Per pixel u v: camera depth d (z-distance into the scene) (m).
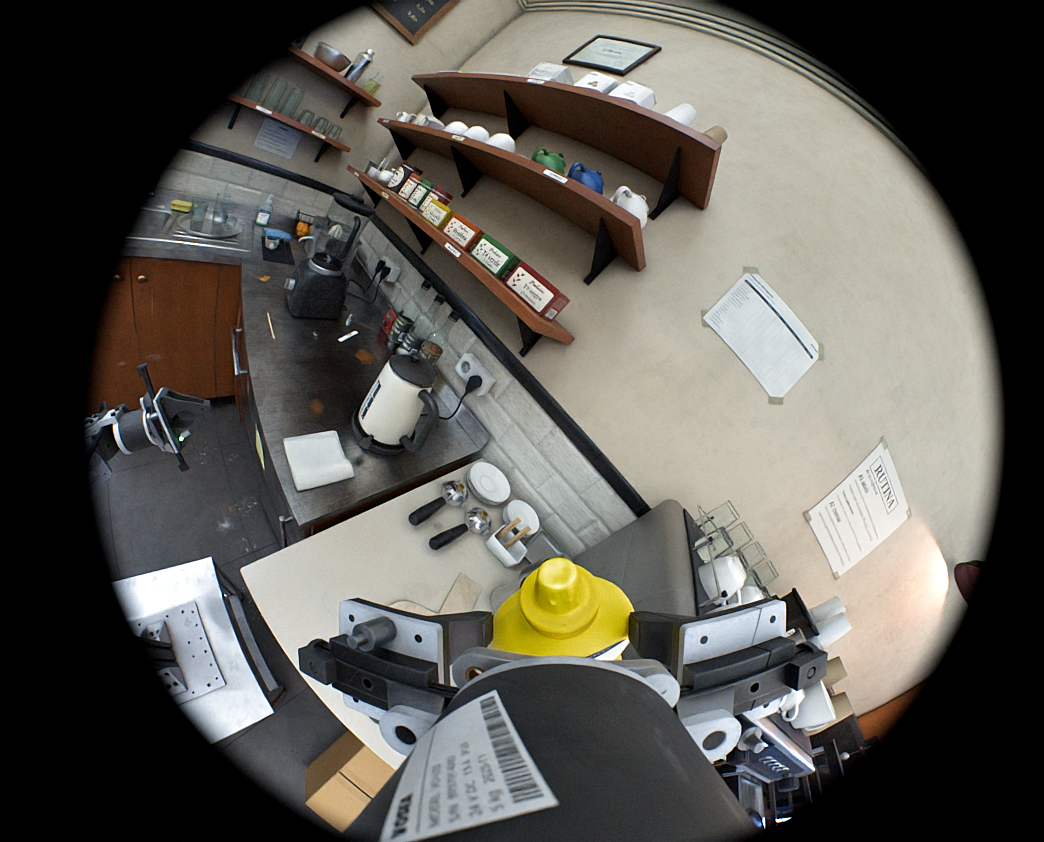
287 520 0.383
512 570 0.646
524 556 0.710
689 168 0.383
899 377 0.331
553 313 0.564
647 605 0.322
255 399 0.379
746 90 0.288
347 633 0.062
